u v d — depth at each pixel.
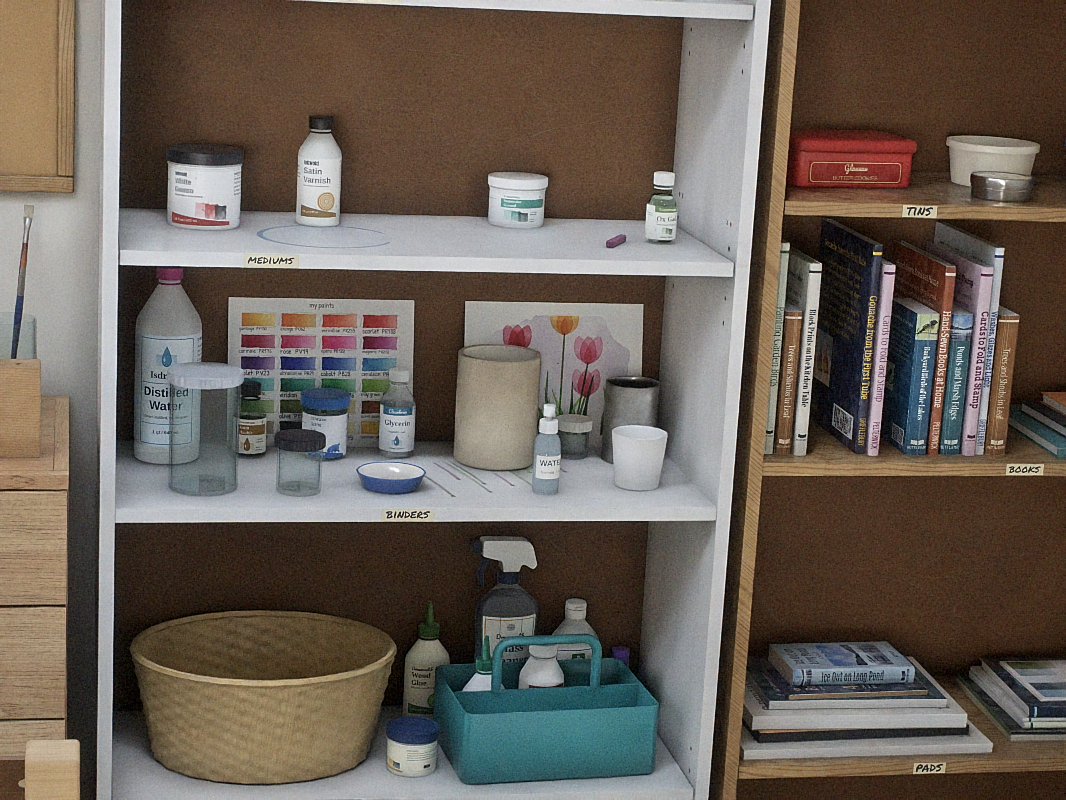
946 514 3.344
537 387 3.033
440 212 3.087
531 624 3.185
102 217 2.715
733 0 2.847
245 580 3.159
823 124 3.163
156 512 2.771
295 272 3.068
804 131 3.030
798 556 3.314
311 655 3.145
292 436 2.855
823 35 3.133
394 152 3.055
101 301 2.745
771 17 2.828
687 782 3.025
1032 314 3.294
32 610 2.707
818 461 2.932
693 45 3.040
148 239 2.772
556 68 3.071
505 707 3.062
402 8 3.011
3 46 2.920
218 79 2.987
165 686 2.911
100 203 2.893
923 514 3.337
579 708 3.092
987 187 2.939
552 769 2.999
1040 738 3.160
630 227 3.075
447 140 3.066
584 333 3.160
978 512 3.353
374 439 3.113
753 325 2.893
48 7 2.919
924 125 3.193
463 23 3.032
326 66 3.010
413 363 3.131
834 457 2.957
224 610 3.163
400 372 3.043
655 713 3.021
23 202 2.986
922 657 3.393
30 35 2.923
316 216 2.931
